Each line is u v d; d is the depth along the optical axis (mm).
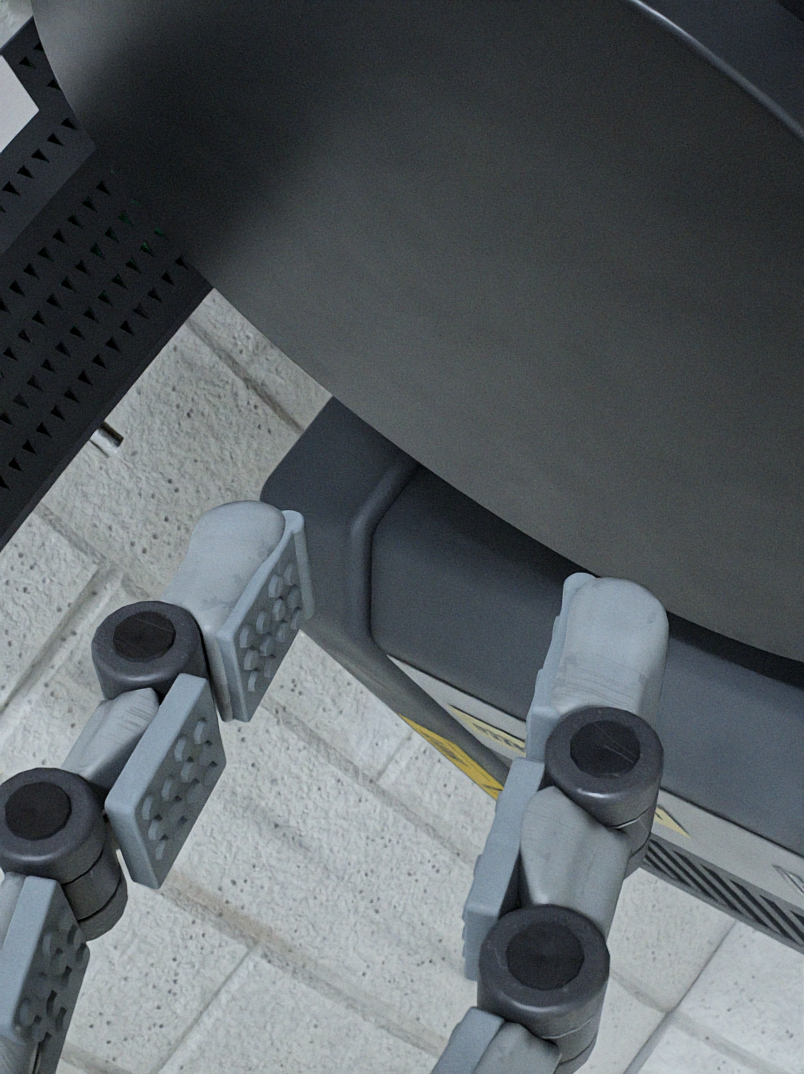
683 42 138
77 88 256
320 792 768
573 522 298
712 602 285
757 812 331
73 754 160
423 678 445
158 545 672
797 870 339
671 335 198
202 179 259
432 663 429
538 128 171
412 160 201
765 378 190
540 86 162
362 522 442
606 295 200
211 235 284
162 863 161
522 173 184
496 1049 129
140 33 217
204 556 175
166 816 159
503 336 237
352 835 789
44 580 640
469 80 171
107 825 161
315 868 779
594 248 190
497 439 284
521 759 153
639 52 144
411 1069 870
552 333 223
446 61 170
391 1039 852
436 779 816
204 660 169
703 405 210
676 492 247
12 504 439
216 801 728
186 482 672
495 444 287
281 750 745
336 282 264
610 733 153
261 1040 788
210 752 166
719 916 1027
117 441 464
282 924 775
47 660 654
